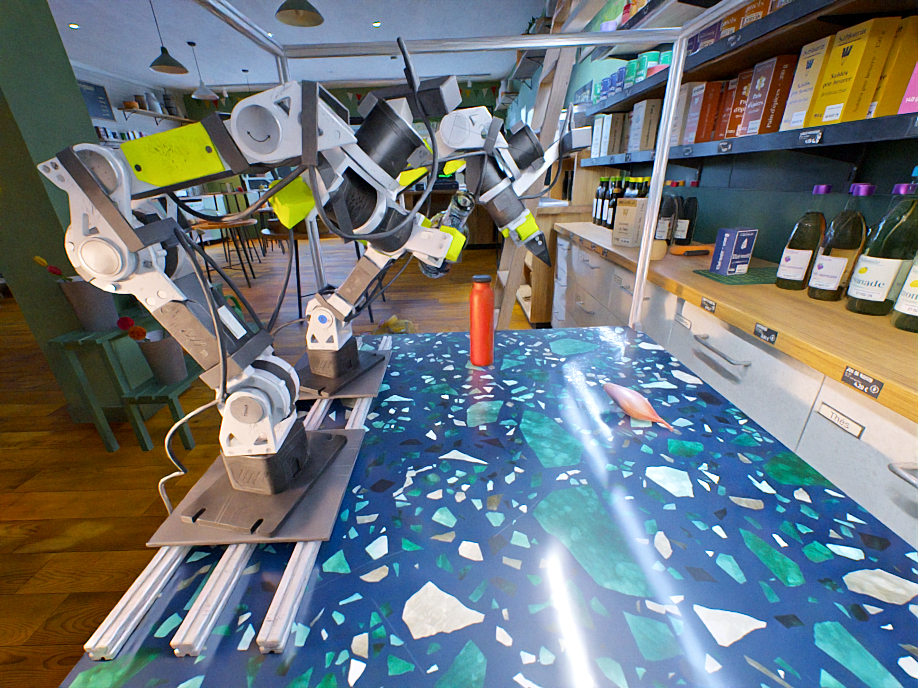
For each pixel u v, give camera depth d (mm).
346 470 533
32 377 2529
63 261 1685
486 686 325
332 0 4025
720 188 1539
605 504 496
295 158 362
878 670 328
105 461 1723
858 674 326
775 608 375
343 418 697
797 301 925
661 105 1619
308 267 5470
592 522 472
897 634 352
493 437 630
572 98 3441
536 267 2678
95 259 366
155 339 1743
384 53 798
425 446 616
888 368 615
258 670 342
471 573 417
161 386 1710
